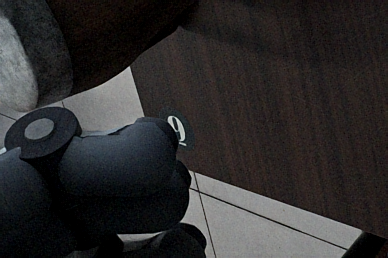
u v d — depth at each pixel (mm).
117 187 133
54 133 136
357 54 592
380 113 604
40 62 535
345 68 607
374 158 631
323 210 702
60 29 534
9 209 133
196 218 2371
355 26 581
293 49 634
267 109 688
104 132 137
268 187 738
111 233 151
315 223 2012
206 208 2310
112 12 549
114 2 548
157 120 137
